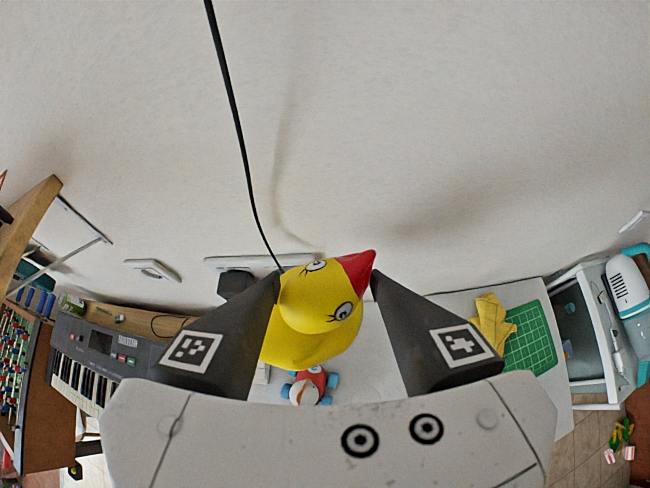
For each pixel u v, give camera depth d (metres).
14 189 0.106
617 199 0.150
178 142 0.123
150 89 0.087
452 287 0.406
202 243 0.238
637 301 0.173
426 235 0.233
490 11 0.053
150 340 0.391
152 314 0.511
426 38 0.075
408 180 0.164
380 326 0.401
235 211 0.192
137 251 0.254
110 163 0.125
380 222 0.212
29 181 0.108
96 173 0.129
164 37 0.064
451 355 0.056
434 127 0.122
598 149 0.101
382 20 0.070
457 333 0.065
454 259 0.290
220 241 0.235
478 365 0.051
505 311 0.354
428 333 0.069
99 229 0.202
